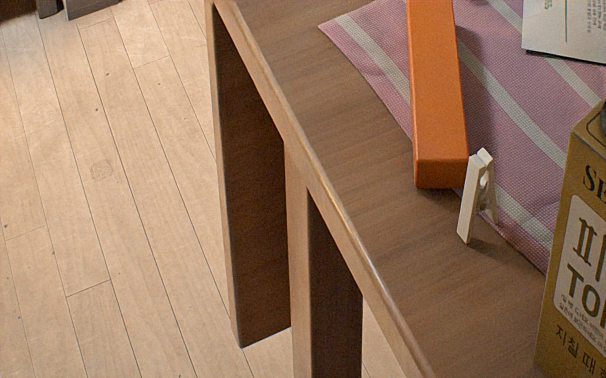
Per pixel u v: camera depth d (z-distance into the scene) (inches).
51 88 68.40
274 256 31.32
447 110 20.67
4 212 60.35
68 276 57.11
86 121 66.19
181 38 72.29
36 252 58.25
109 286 56.74
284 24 23.75
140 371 52.81
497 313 18.06
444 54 21.89
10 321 54.63
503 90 22.19
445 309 18.13
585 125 14.71
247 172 29.18
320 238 26.42
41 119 66.23
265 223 30.47
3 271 57.11
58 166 63.25
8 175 62.55
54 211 60.57
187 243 59.17
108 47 71.52
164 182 62.54
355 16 23.88
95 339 54.12
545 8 23.61
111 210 60.79
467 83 22.32
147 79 69.19
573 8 23.34
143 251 58.64
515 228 19.39
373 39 23.30
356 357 29.57
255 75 23.37
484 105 21.83
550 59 22.93
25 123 65.93
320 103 21.89
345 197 20.02
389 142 21.09
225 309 55.91
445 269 18.78
